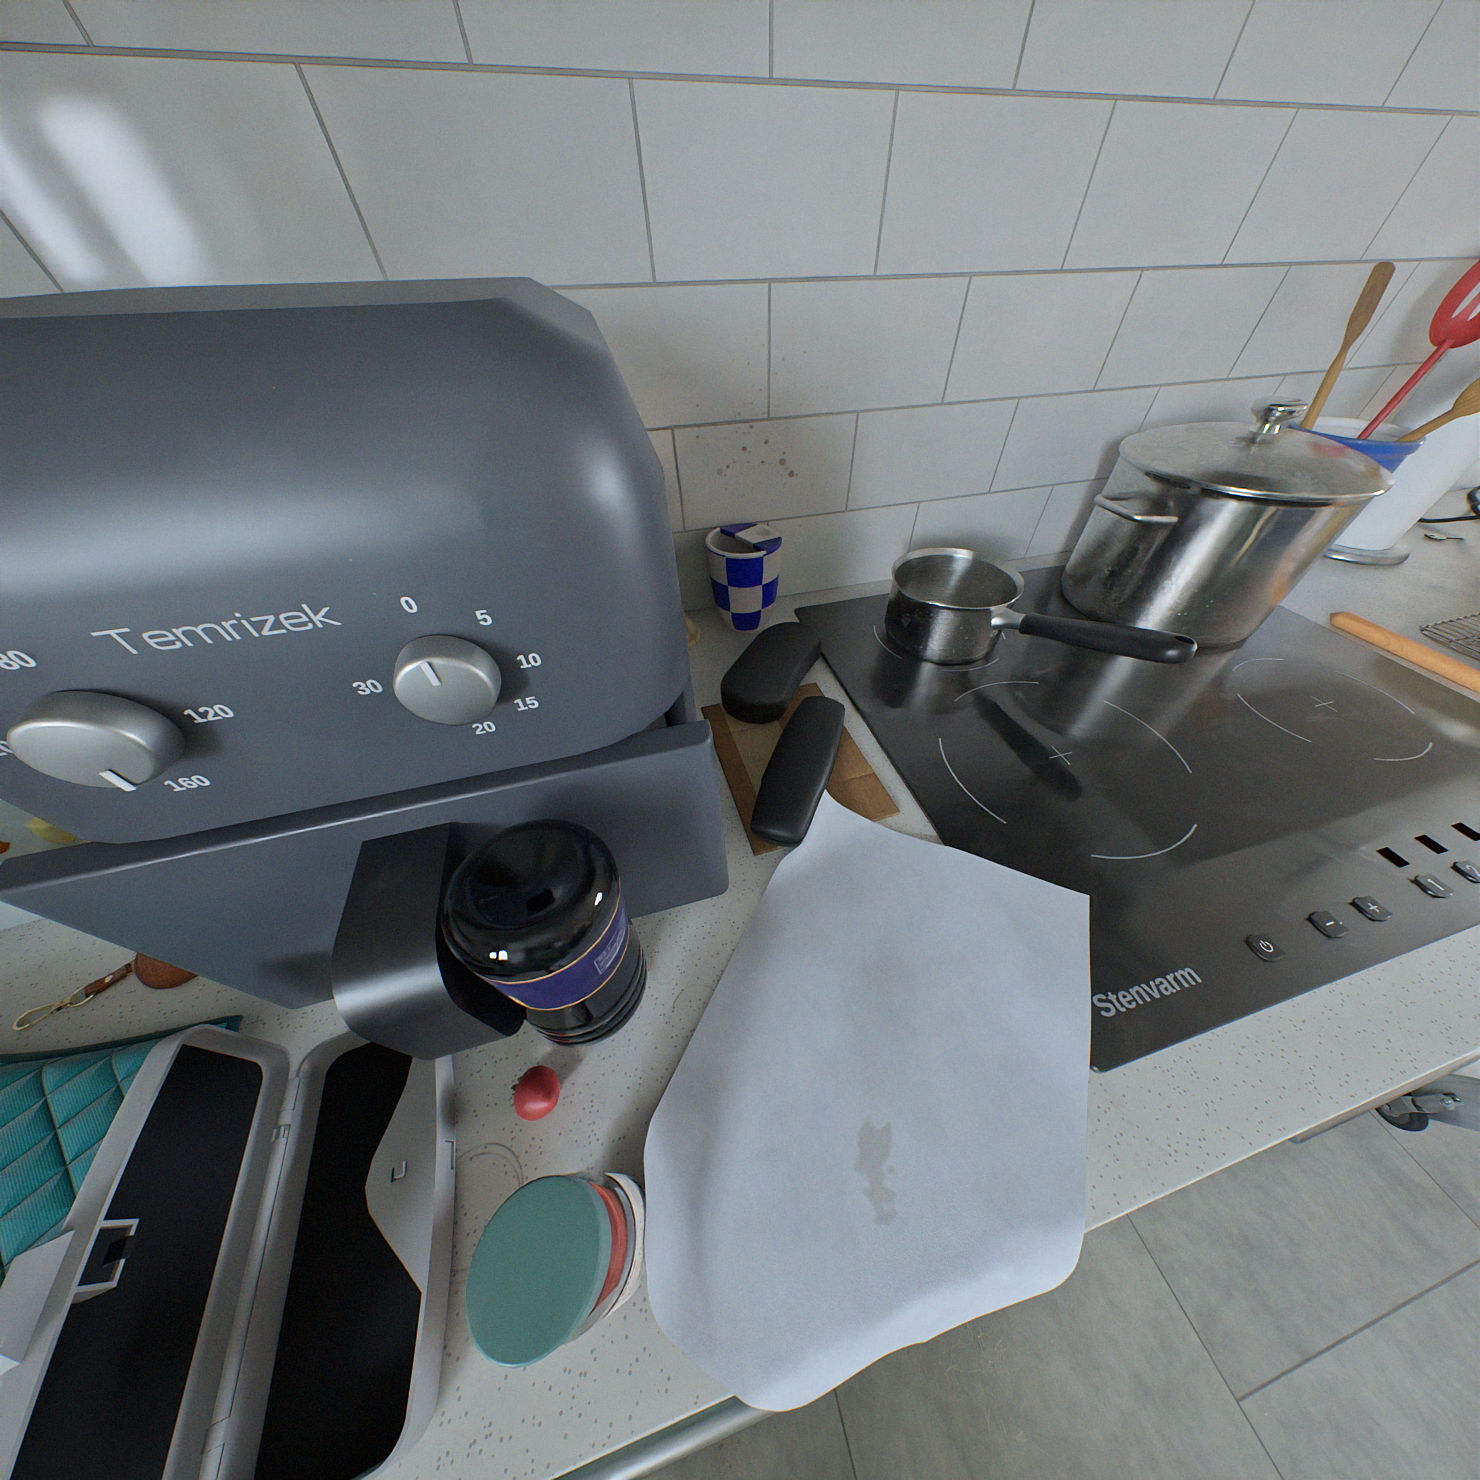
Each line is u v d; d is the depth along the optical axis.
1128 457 0.490
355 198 0.321
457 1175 0.238
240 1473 0.173
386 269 0.346
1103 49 0.366
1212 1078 0.262
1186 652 0.364
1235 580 0.468
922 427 0.527
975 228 0.420
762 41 0.321
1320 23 0.388
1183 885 0.334
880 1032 0.279
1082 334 0.505
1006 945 0.307
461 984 0.182
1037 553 0.698
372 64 0.289
